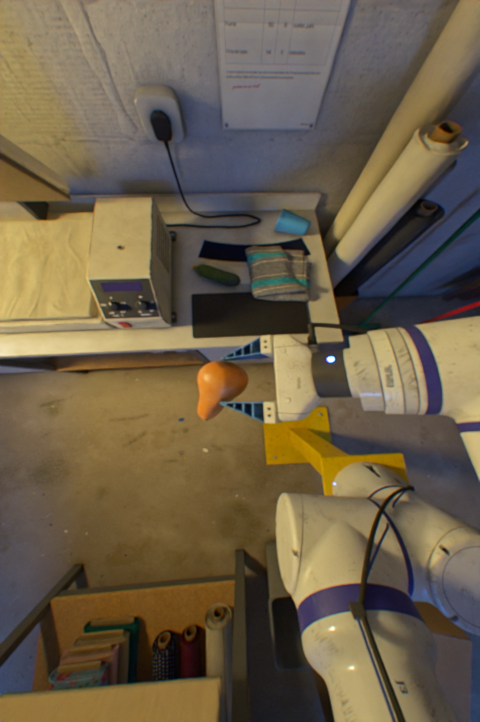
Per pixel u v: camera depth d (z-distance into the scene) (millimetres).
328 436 1305
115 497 1194
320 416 1334
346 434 1323
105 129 496
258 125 501
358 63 414
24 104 446
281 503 426
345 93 456
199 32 368
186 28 364
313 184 660
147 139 519
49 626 896
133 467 1236
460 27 317
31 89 425
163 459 1252
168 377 1378
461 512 1232
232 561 1136
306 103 466
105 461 1240
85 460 1238
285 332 614
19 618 1048
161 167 586
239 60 400
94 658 770
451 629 914
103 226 504
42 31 359
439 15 364
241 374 268
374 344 169
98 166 575
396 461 609
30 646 1023
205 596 939
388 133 460
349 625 242
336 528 345
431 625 915
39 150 531
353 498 420
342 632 240
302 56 399
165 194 661
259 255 645
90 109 460
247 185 652
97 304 547
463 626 296
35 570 1099
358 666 224
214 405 282
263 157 574
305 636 261
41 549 1122
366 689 210
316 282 665
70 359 1150
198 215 700
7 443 1247
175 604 928
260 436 1303
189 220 711
